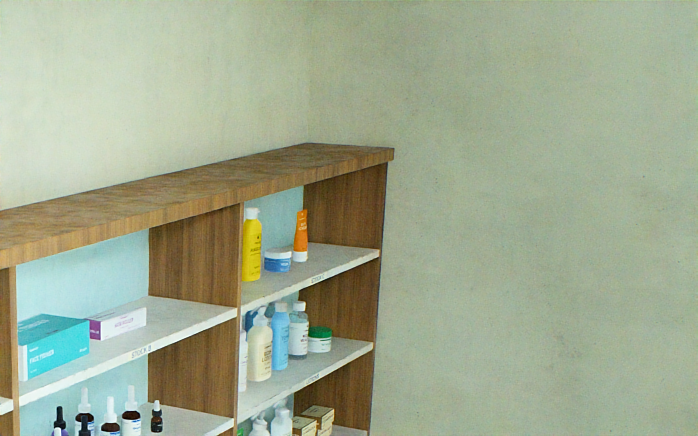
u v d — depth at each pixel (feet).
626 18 9.382
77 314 8.542
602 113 9.646
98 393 8.923
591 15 9.509
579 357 10.223
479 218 10.377
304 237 10.264
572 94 9.729
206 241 8.846
